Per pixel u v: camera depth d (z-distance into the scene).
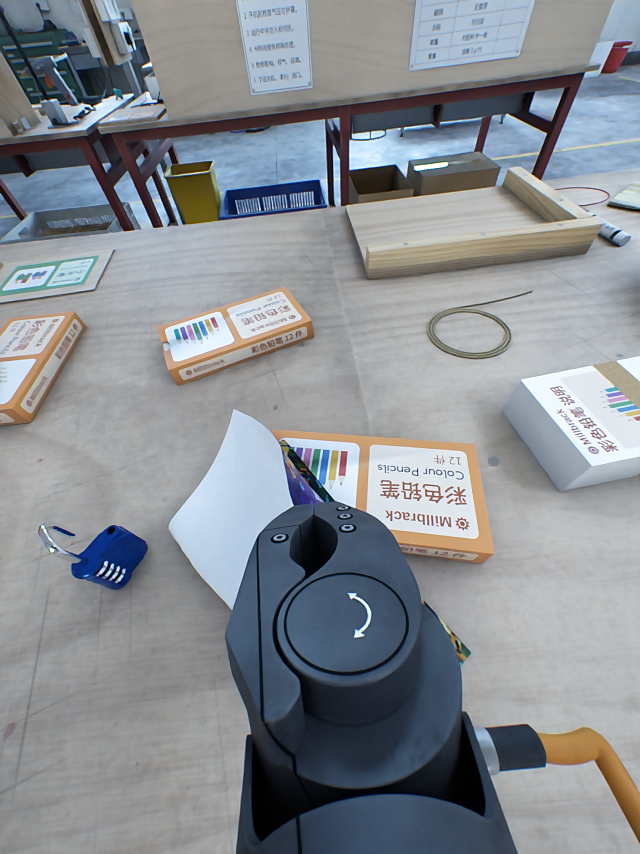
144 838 0.190
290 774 0.074
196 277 0.582
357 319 0.471
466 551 0.245
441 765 0.076
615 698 0.210
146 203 1.527
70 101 1.644
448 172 1.732
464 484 0.275
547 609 0.241
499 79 1.275
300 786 0.073
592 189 0.671
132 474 0.340
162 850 0.187
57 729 0.222
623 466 0.269
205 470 0.336
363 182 1.989
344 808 0.064
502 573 0.258
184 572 0.277
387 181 1.995
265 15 1.108
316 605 0.102
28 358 0.428
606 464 0.258
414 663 0.088
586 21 1.183
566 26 1.187
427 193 1.778
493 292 0.485
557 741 0.103
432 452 0.296
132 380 0.429
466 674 0.222
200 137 4.346
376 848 0.058
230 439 0.304
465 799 0.095
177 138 4.406
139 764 0.208
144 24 1.105
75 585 0.277
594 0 1.147
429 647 0.099
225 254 0.627
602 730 0.202
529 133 3.341
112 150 1.611
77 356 0.469
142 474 0.339
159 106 1.414
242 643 0.091
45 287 0.593
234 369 0.427
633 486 0.292
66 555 0.222
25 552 0.298
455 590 0.253
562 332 0.421
